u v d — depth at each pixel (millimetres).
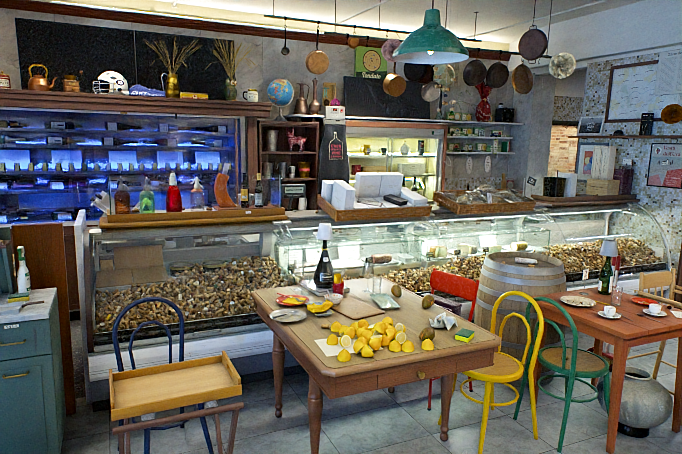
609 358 4120
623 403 3082
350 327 2635
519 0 5534
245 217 3942
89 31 5128
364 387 2405
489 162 7479
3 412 2563
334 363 2352
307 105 5959
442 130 6576
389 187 4490
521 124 7272
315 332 2725
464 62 7037
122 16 5220
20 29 4887
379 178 4424
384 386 2447
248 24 5738
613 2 5584
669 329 2938
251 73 5869
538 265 3869
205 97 5043
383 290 3510
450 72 6565
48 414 2652
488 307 3776
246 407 3413
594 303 3250
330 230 3388
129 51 5298
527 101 7235
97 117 5252
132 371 2075
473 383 3809
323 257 3417
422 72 4824
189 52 5531
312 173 6083
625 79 5865
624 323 2958
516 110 7436
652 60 5563
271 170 5840
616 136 5877
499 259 4044
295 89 6113
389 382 2455
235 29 5690
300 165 5972
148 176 5544
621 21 5741
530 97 7181
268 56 5917
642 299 3378
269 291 3441
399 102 6446
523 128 7330
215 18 5613
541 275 3604
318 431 2678
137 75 5371
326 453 2930
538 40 5105
